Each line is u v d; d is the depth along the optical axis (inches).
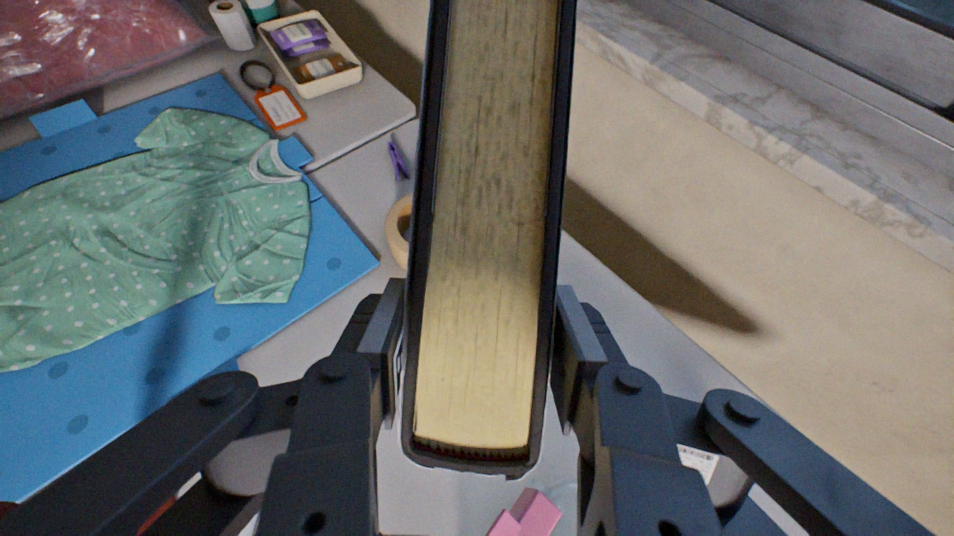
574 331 3.46
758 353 24.59
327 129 23.39
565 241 20.32
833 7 16.23
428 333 3.81
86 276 17.09
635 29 19.60
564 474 14.73
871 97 15.84
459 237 3.83
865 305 18.07
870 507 2.03
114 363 15.44
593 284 19.10
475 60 3.89
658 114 20.39
